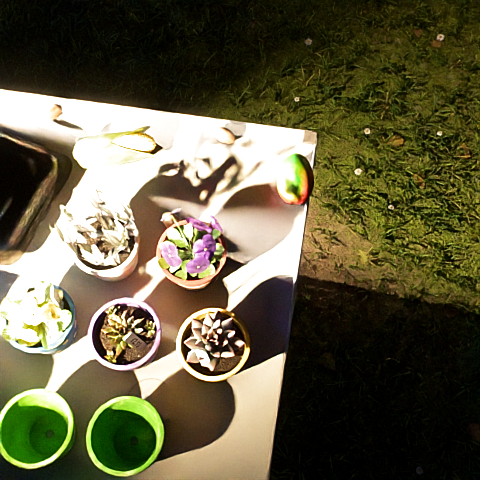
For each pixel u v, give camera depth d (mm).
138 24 2239
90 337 1064
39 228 1226
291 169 1164
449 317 1866
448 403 1785
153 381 1124
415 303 1882
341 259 1933
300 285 1908
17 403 1042
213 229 1121
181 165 1265
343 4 2249
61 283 1188
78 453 1087
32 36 2232
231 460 1077
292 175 1164
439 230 1957
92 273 1105
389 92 2125
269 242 1206
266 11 2246
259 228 1216
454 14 2223
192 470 1074
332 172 2031
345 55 2178
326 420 1777
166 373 1128
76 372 1133
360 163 2040
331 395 1799
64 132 1296
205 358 1022
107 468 995
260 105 2119
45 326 1065
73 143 1287
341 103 2115
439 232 1955
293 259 1194
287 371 1824
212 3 2263
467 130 2071
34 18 2257
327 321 1870
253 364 1130
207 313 1078
